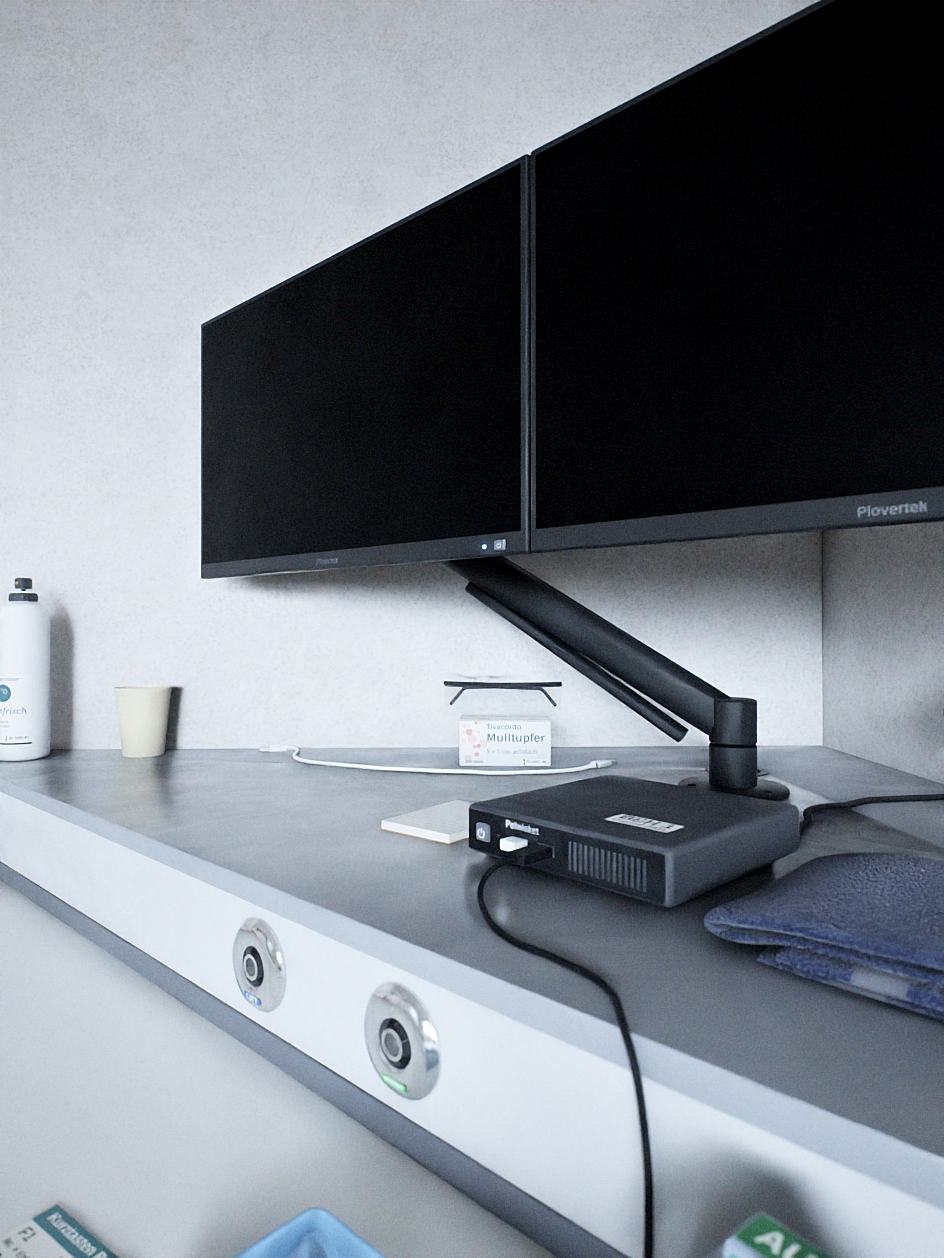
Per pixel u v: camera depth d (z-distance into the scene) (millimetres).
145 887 665
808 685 1148
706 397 551
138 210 1121
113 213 1120
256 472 944
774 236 518
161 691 1051
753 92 528
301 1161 435
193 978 608
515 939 429
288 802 777
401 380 768
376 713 1129
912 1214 268
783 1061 316
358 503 812
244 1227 388
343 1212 398
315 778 898
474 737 979
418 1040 426
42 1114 477
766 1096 298
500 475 681
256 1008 539
